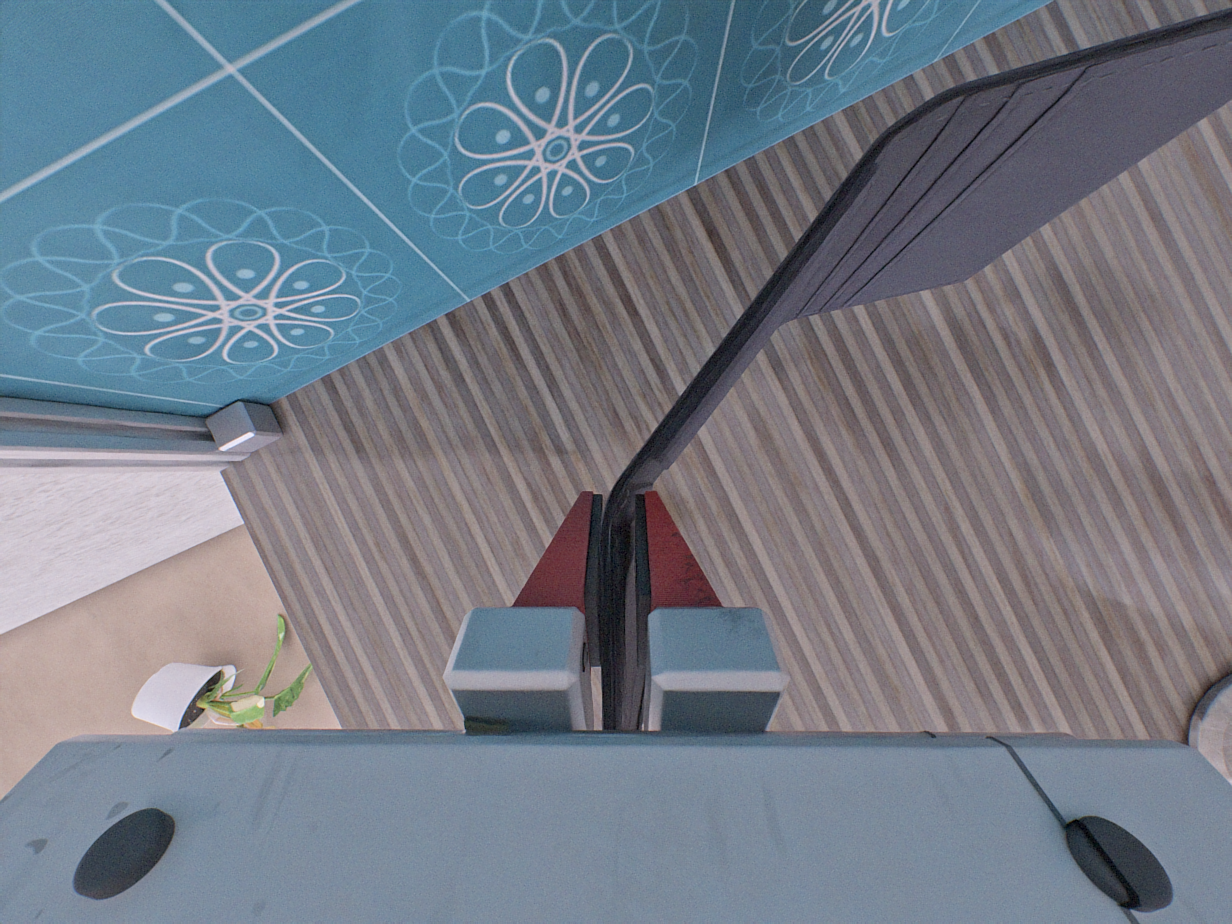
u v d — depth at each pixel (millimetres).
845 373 202
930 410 201
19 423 141
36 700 1115
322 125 105
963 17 178
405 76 103
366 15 89
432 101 111
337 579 215
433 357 211
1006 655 201
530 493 210
